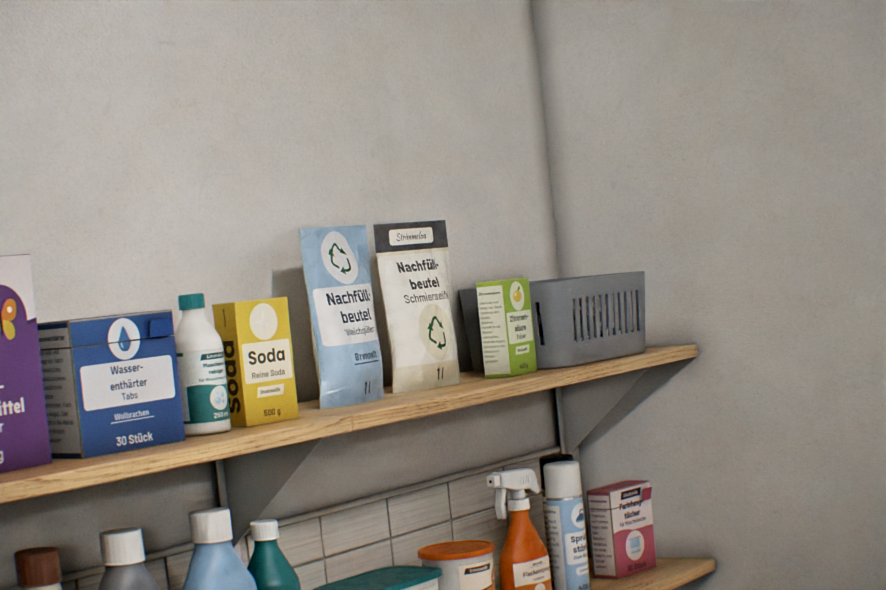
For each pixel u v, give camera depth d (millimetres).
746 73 2654
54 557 1745
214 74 2237
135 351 1834
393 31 2563
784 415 2659
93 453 1778
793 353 2642
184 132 2184
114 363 1809
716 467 2740
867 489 2580
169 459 1770
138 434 1829
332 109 2433
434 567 2277
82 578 1980
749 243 2675
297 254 2350
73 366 1765
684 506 2781
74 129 2028
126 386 1820
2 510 1897
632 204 2799
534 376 2373
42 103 1988
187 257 2174
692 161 2726
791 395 2649
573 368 2458
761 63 2637
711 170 2706
